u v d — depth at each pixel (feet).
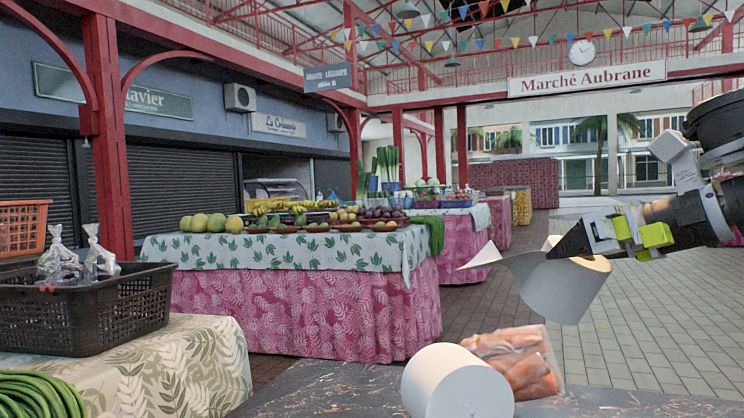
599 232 1.463
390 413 2.562
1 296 3.215
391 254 9.923
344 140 55.964
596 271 1.710
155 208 29.382
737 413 2.419
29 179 22.448
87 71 22.272
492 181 60.680
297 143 45.499
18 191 21.968
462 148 53.889
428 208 18.011
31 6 22.492
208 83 33.815
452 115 92.213
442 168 54.222
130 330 3.649
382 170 20.937
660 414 2.435
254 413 2.641
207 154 33.980
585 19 82.794
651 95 80.087
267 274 11.166
